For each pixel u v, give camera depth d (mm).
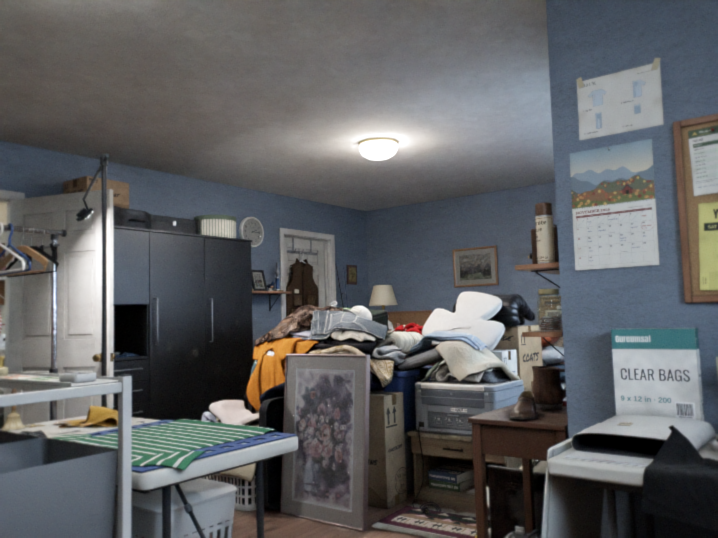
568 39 2384
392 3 2692
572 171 2350
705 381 2067
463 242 7038
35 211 4412
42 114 3968
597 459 1695
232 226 5586
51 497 1526
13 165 4548
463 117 4263
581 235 2319
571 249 2344
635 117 2229
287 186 6282
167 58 3182
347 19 2823
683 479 1531
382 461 3840
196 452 1887
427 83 3623
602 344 2264
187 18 2773
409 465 4118
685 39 2145
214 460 1871
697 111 2114
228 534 2247
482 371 3861
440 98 3878
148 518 2074
